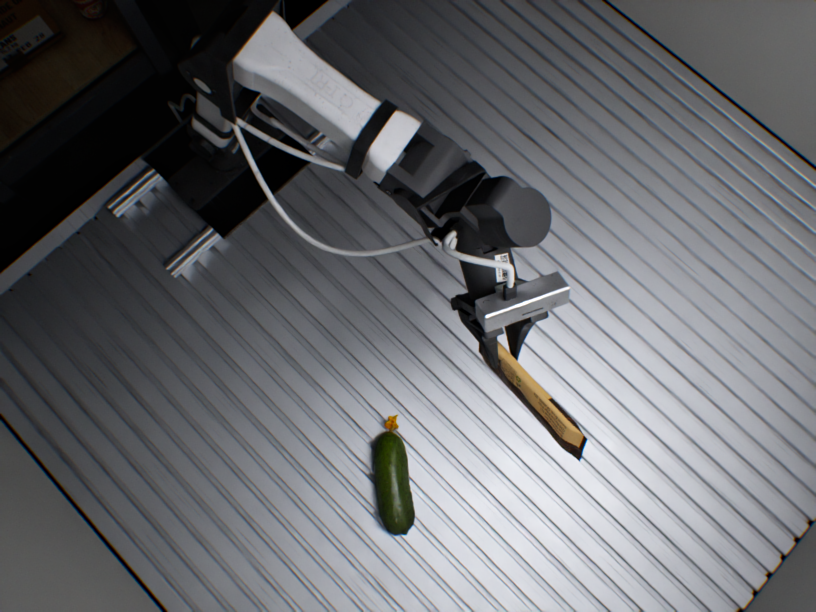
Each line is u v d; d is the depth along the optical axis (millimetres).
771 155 1111
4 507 796
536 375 1005
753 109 1107
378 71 1136
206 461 970
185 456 971
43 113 1648
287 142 1072
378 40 1152
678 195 1095
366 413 989
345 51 1160
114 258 1048
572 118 1116
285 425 984
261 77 631
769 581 928
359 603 934
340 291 1037
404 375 1004
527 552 941
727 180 1089
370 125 637
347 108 636
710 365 1011
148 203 1072
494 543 944
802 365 1012
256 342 1015
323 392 1009
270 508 965
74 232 1062
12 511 804
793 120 1062
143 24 1613
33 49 1660
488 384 1001
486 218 640
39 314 1024
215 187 1040
